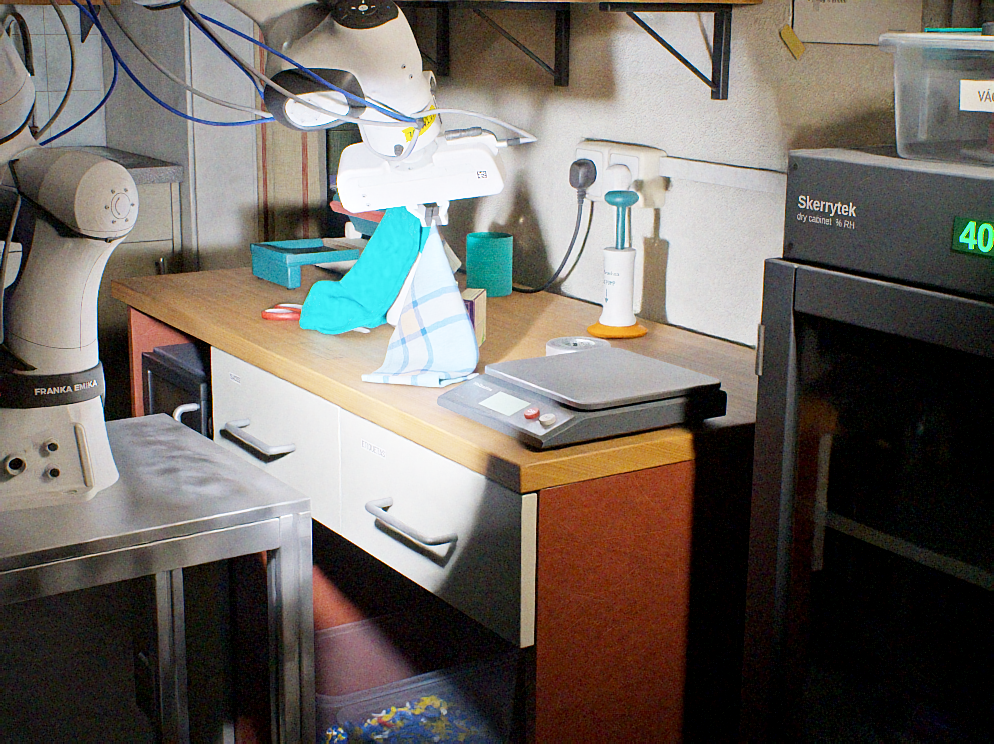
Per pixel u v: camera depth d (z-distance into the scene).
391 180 1.809
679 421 1.631
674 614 1.664
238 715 2.303
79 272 1.667
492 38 2.528
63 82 4.101
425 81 1.721
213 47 3.642
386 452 1.750
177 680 2.125
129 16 3.932
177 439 1.949
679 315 2.206
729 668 1.729
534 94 2.445
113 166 1.637
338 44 1.638
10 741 2.718
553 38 2.383
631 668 1.645
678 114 2.153
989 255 1.259
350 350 1.991
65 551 1.573
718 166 2.072
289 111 1.677
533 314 2.233
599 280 2.359
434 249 1.860
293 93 1.655
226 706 2.303
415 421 1.673
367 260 2.088
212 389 2.177
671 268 2.208
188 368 2.384
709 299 2.146
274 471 2.026
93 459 1.728
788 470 1.496
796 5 1.929
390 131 1.715
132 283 2.445
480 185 1.804
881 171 1.347
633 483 1.592
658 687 1.674
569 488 1.545
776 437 1.495
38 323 1.677
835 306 1.406
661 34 2.163
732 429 1.651
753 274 2.063
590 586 1.588
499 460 1.535
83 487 1.722
